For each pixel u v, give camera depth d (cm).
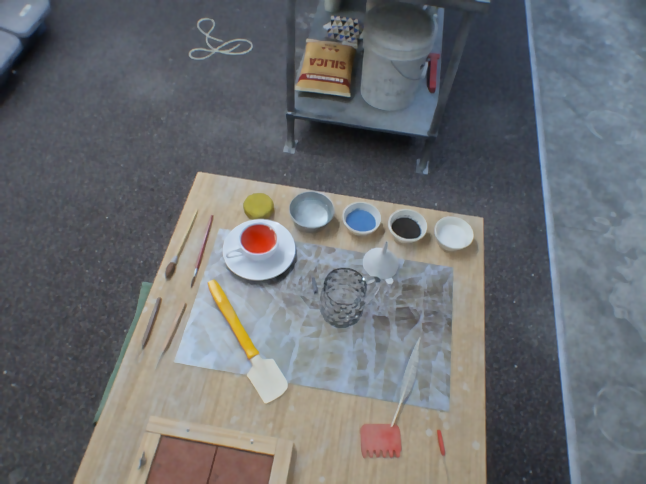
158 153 252.1
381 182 249.5
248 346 107.2
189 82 281.8
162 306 113.3
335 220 128.8
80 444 177.0
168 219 230.8
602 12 341.3
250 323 112.0
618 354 206.2
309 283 118.3
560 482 178.5
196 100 274.2
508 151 265.7
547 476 179.4
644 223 244.1
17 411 181.9
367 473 96.7
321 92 243.4
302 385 105.1
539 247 233.2
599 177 258.9
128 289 210.6
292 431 100.1
